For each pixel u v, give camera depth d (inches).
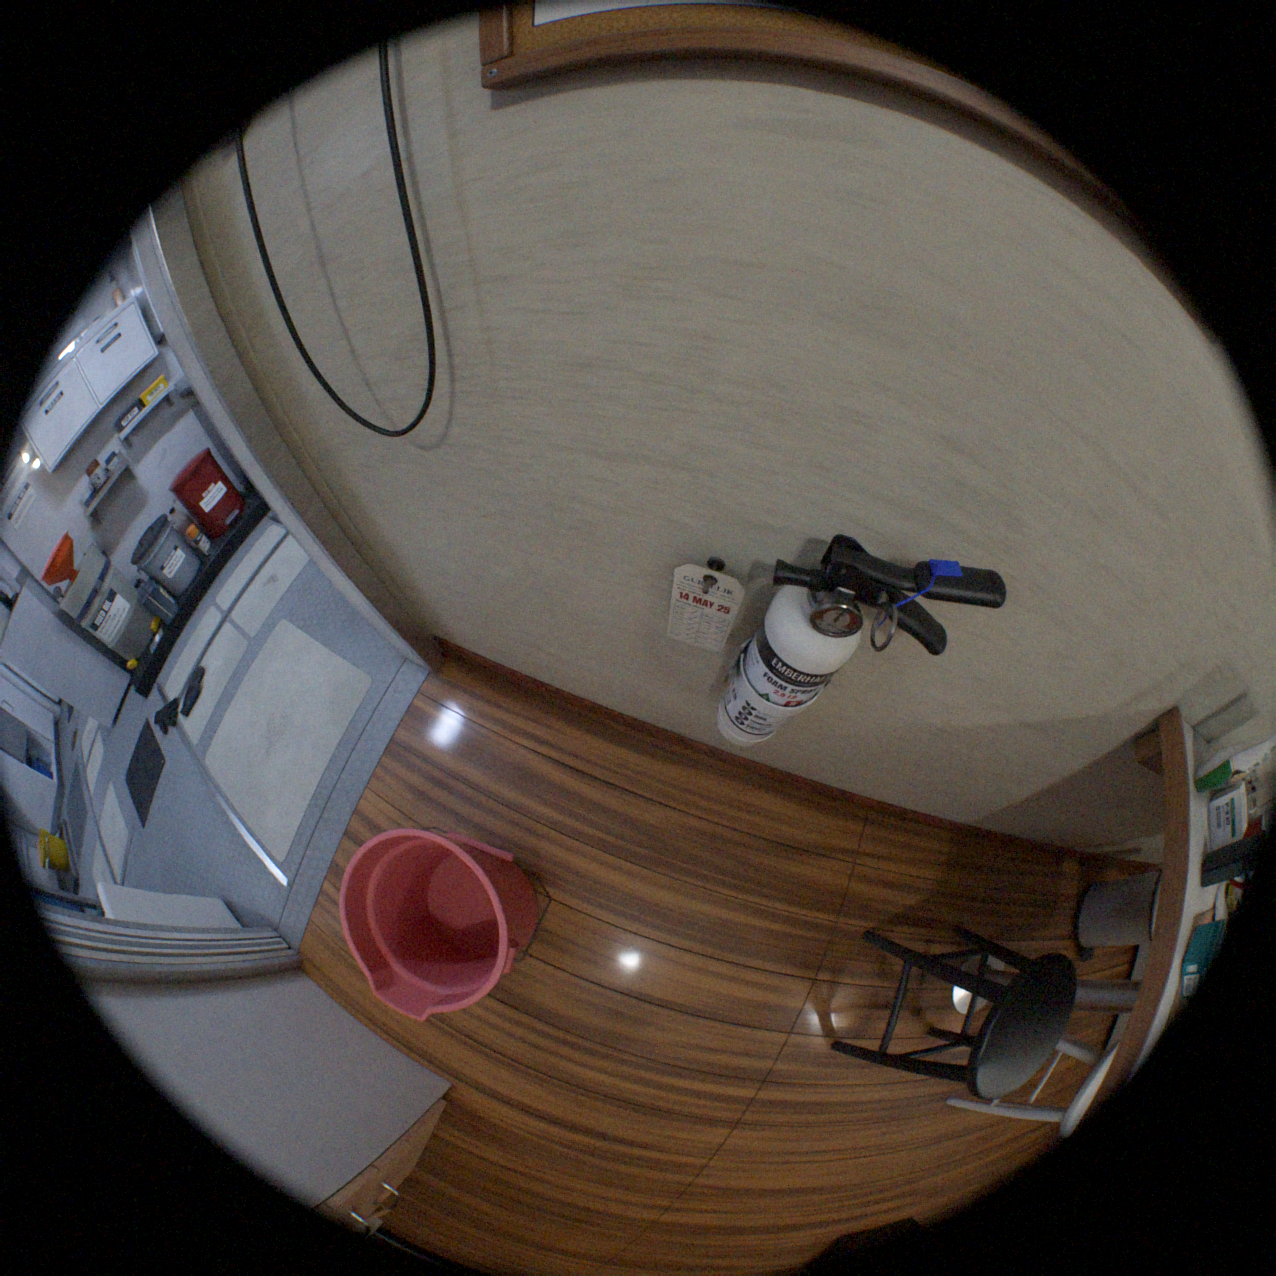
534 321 8.44
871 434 7.98
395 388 11.85
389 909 22.31
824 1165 11.42
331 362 11.04
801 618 10.83
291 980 19.35
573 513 15.19
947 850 29.52
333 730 35.88
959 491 7.85
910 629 9.62
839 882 29.31
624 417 10.58
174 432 35.58
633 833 32.30
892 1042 19.72
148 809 26.09
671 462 11.44
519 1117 17.09
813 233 4.48
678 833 32.27
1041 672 10.76
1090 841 20.78
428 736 36.21
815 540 11.71
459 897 28.59
